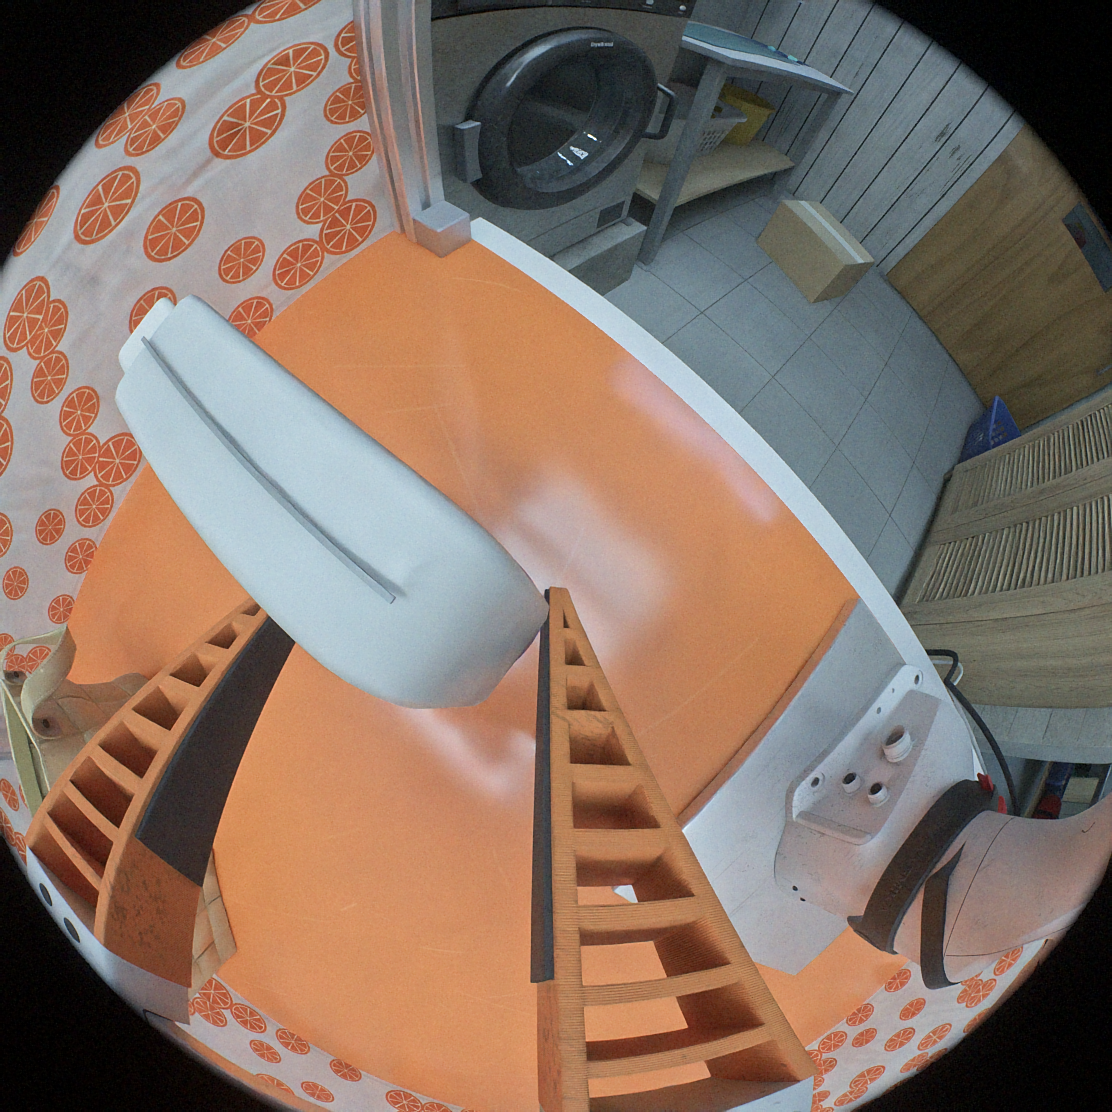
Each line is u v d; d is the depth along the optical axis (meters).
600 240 0.949
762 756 0.263
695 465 0.309
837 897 0.180
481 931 0.239
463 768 0.262
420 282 0.314
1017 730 0.601
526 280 0.323
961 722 0.212
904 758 0.213
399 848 0.246
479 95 0.354
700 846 0.249
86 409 0.159
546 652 0.078
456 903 0.242
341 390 0.293
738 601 0.297
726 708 0.284
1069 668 0.417
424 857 0.247
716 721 0.282
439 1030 0.204
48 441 0.127
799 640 0.297
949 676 0.277
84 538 0.219
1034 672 0.552
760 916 0.241
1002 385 1.189
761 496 0.311
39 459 0.122
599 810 0.059
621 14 0.237
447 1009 0.214
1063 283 0.416
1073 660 0.399
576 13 0.221
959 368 1.404
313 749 0.251
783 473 0.320
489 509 0.290
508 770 0.264
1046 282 0.531
